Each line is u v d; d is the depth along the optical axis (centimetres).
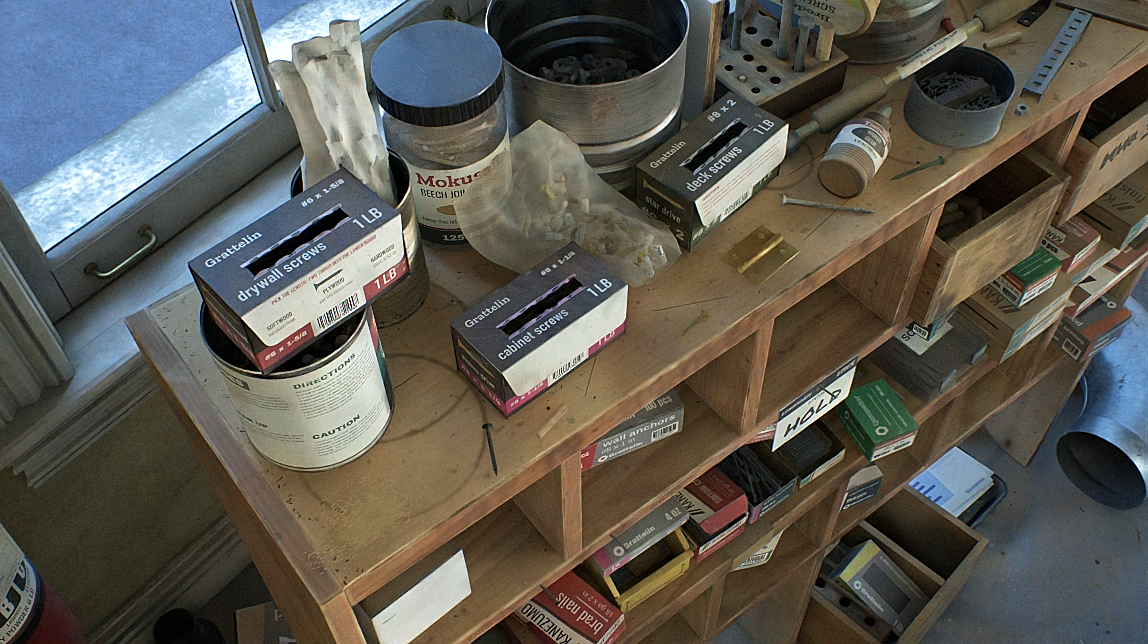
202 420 86.0
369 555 79.2
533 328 82.8
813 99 103.9
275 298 69.2
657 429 105.3
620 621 122.4
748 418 105.4
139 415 162.3
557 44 102.3
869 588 179.3
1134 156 122.5
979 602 193.4
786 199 97.1
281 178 164.5
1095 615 191.7
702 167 92.0
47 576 164.8
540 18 99.5
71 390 143.4
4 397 139.1
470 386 87.3
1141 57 109.1
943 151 101.0
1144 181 148.2
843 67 103.3
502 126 93.6
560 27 101.0
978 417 164.1
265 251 71.3
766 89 100.4
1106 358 205.5
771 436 133.7
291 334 72.5
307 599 83.9
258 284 69.8
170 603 188.3
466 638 96.5
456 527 82.3
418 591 91.0
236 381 75.4
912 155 100.8
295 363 82.6
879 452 135.4
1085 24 108.9
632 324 90.5
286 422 77.9
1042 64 105.7
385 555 79.1
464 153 88.3
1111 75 107.2
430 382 87.6
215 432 85.3
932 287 109.6
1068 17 111.2
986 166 102.1
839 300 116.4
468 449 84.0
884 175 99.4
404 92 83.4
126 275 154.3
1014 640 189.4
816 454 135.2
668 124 94.0
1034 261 139.7
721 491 126.3
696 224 92.7
